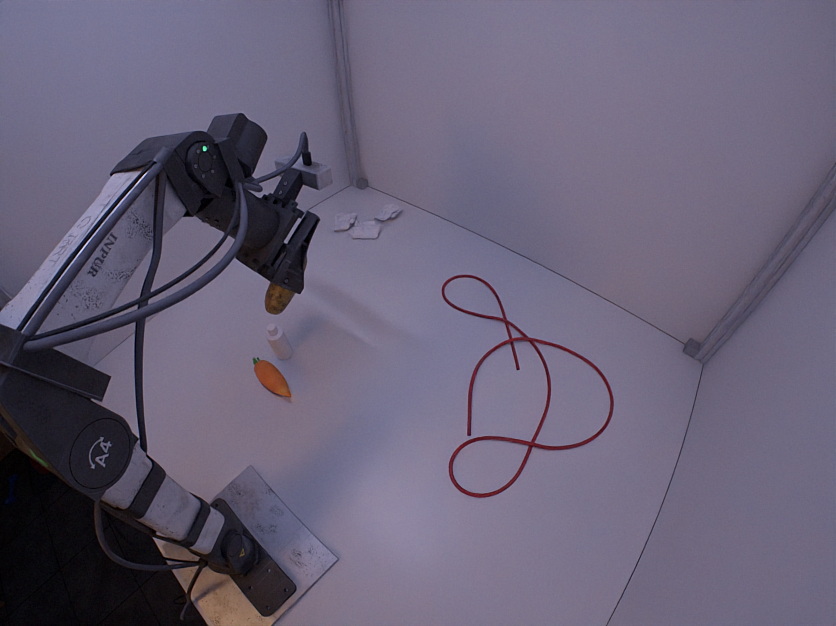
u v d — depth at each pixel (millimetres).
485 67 632
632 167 571
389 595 418
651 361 674
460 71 672
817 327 299
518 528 481
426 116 809
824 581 142
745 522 262
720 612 212
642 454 544
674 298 660
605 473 529
